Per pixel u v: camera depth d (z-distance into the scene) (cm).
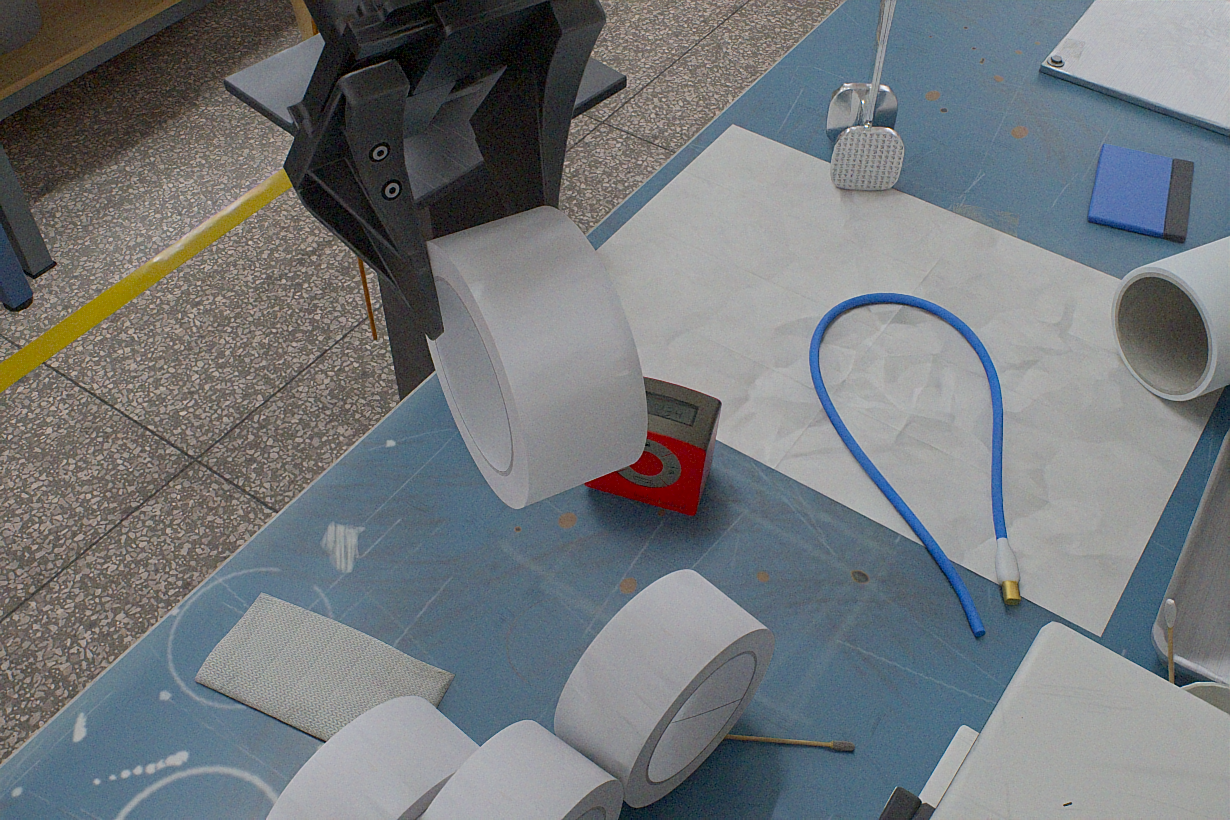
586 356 42.8
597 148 224.6
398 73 39.7
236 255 203.8
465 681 66.5
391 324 121.8
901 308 86.4
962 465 77.0
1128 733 43.1
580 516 74.0
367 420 179.9
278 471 173.4
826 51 108.4
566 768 52.9
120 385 184.0
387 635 68.4
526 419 42.3
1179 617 69.2
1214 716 43.6
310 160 44.7
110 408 180.9
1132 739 42.9
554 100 45.6
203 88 235.8
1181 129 101.3
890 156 92.7
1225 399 81.1
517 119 47.4
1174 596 67.8
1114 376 82.3
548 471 44.1
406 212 44.4
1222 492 75.1
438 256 44.7
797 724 65.1
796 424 79.1
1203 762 42.4
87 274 200.3
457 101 99.6
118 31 217.0
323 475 75.9
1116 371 82.6
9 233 193.3
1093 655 45.2
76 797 61.9
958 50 108.8
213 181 216.8
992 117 102.1
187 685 66.2
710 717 63.1
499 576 71.1
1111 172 96.3
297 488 171.4
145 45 245.6
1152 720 43.4
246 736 64.2
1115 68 105.7
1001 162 98.0
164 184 216.1
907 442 78.2
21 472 172.7
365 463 76.6
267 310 195.2
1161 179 95.8
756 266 89.2
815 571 71.6
